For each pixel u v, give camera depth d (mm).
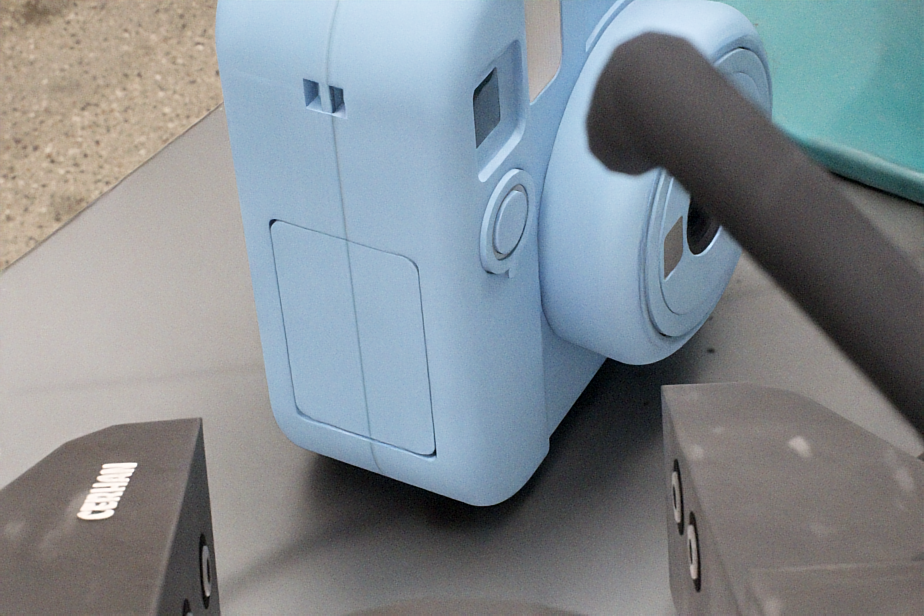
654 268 453
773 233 114
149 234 552
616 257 445
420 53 400
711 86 117
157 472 265
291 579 468
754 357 507
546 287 457
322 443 471
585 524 474
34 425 506
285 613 461
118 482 263
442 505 480
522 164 432
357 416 460
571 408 499
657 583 461
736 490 249
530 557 468
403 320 437
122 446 274
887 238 114
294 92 415
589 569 465
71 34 2260
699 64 118
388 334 441
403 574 467
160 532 248
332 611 461
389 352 444
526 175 433
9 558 244
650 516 474
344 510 481
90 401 510
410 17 400
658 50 119
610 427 494
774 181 114
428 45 399
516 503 479
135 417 506
